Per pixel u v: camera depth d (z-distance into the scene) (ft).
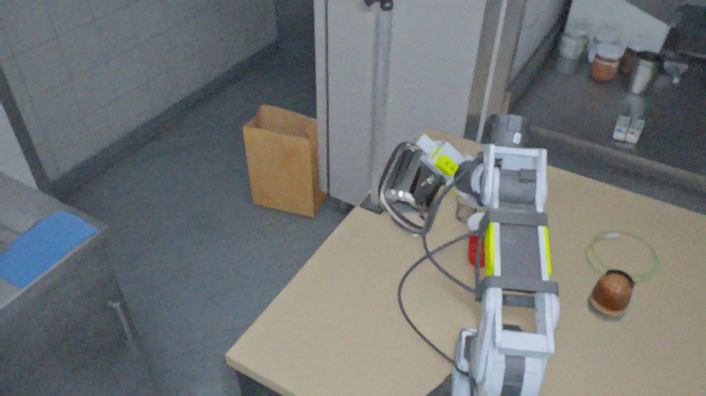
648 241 4.487
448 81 6.477
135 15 9.079
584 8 6.313
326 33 7.007
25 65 7.756
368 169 7.888
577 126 5.349
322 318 3.876
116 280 4.730
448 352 3.688
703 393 3.488
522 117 2.797
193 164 9.672
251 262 8.003
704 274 4.231
